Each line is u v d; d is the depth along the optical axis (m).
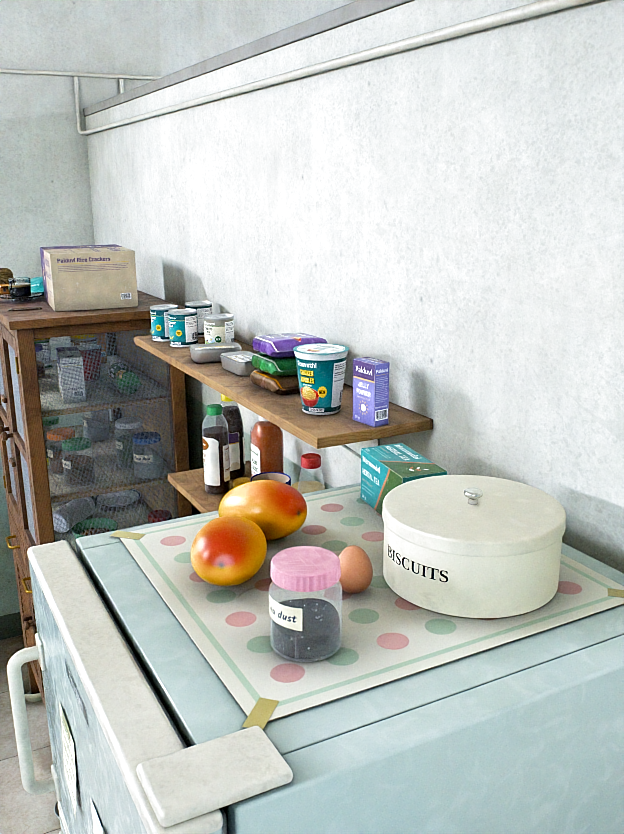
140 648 0.790
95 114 2.937
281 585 0.746
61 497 2.190
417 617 0.837
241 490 1.018
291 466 1.826
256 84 1.684
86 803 0.848
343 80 1.412
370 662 0.759
